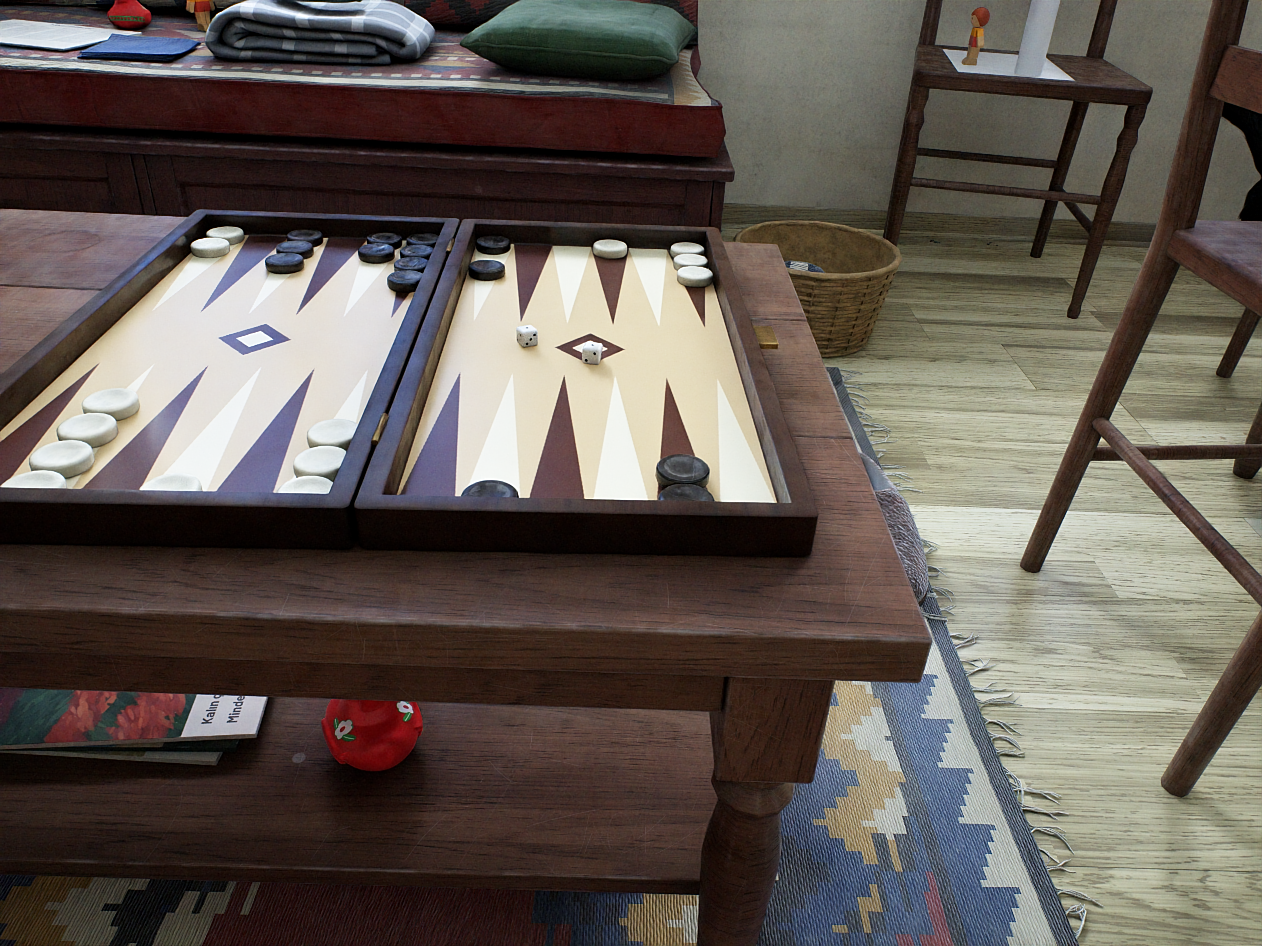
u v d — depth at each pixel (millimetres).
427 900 784
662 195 1649
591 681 493
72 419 528
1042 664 1074
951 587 1185
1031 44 1749
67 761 720
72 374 590
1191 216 973
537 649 433
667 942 767
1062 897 824
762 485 518
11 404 540
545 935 766
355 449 496
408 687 495
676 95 1584
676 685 494
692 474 511
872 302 1702
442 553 468
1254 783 941
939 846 856
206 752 727
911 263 2214
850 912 797
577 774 732
